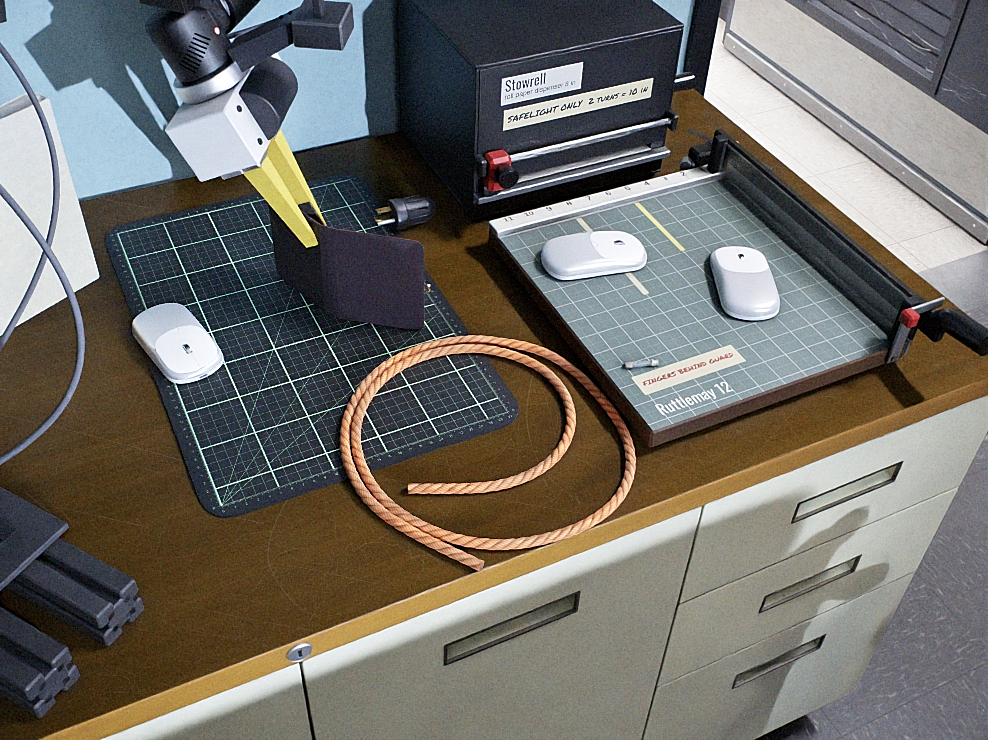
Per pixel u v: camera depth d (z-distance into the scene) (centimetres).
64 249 106.5
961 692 162.6
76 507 89.7
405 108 130.4
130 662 79.3
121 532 88.0
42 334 105.2
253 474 92.7
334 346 105.0
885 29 257.3
